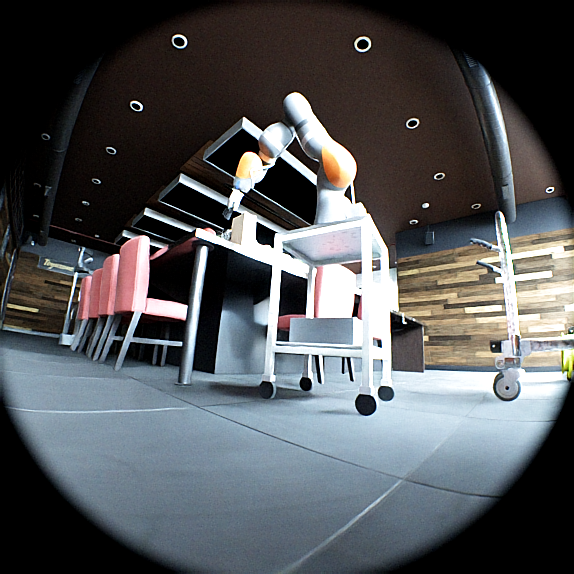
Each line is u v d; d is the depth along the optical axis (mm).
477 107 2321
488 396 1232
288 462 416
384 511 274
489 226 4566
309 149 1262
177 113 3088
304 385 1278
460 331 4604
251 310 2082
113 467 324
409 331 3918
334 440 542
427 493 312
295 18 1958
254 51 2306
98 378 1067
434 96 2584
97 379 1034
